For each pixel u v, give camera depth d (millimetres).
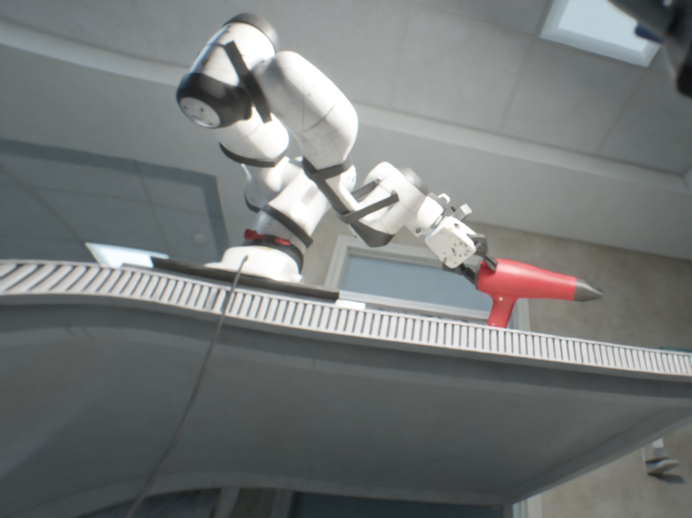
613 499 2006
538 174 2574
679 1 357
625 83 2318
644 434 1021
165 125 2262
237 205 2729
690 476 2174
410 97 2360
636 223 2914
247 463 1394
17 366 744
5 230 3103
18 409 873
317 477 1528
